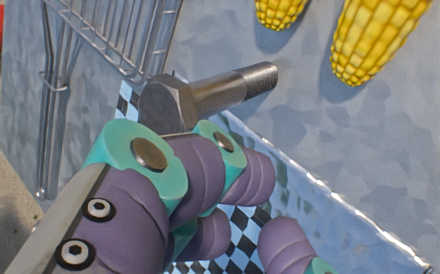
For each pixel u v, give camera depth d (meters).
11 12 0.481
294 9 0.217
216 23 0.289
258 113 0.286
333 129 0.253
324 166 0.263
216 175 0.067
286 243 0.093
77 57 0.408
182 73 0.321
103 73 0.386
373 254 0.255
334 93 0.247
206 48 0.300
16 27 0.481
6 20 0.495
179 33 0.313
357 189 0.252
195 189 0.059
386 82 0.225
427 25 0.203
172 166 0.054
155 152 0.052
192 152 0.062
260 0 0.223
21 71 0.499
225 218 0.098
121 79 0.371
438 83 0.207
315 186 0.271
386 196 0.241
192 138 0.068
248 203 0.088
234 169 0.073
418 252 0.236
